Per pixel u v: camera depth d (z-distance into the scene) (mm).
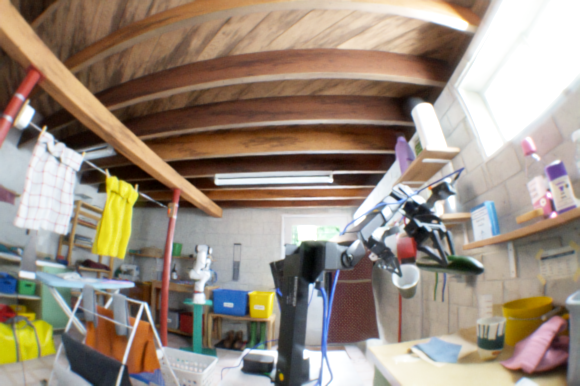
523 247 462
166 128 1542
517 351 238
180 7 791
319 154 2248
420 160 952
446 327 850
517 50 457
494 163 619
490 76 660
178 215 3639
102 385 585
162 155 1954
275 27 1000
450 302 862
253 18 940
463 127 795
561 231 310
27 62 510
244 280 3179
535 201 367
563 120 277
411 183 1212
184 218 3609
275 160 2269
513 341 298
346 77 1062
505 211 565
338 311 1838
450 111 878
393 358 466
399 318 1346
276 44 1110
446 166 976
